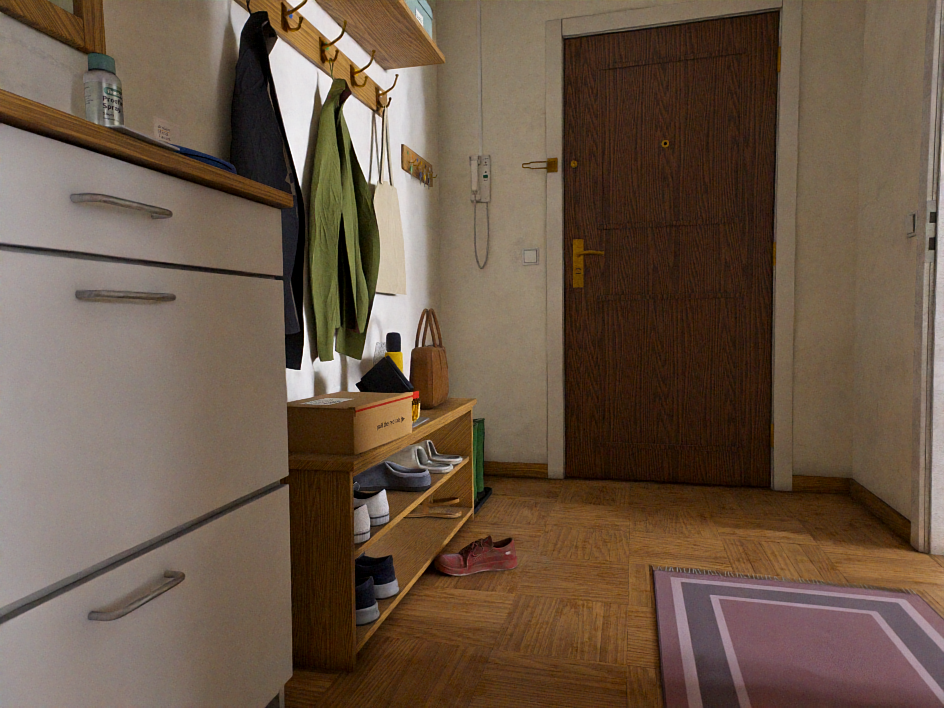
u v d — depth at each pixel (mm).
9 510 700
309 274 1848
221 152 1485
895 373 2301
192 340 978
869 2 2605
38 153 734
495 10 3005
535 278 3027
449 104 3081
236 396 1084
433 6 3036
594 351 2981
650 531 2291
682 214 2856
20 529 713
